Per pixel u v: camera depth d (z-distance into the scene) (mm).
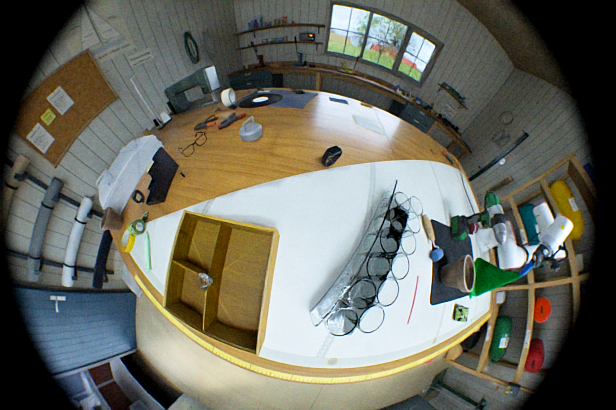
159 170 251
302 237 265
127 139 419
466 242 249
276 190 310
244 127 342
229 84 1462
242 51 1116
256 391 349
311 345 164
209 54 681
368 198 313
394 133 511
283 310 199
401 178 358
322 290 220
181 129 496
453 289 178
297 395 354
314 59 1253
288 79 1716
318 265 242
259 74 1298
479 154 717
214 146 390
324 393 362
